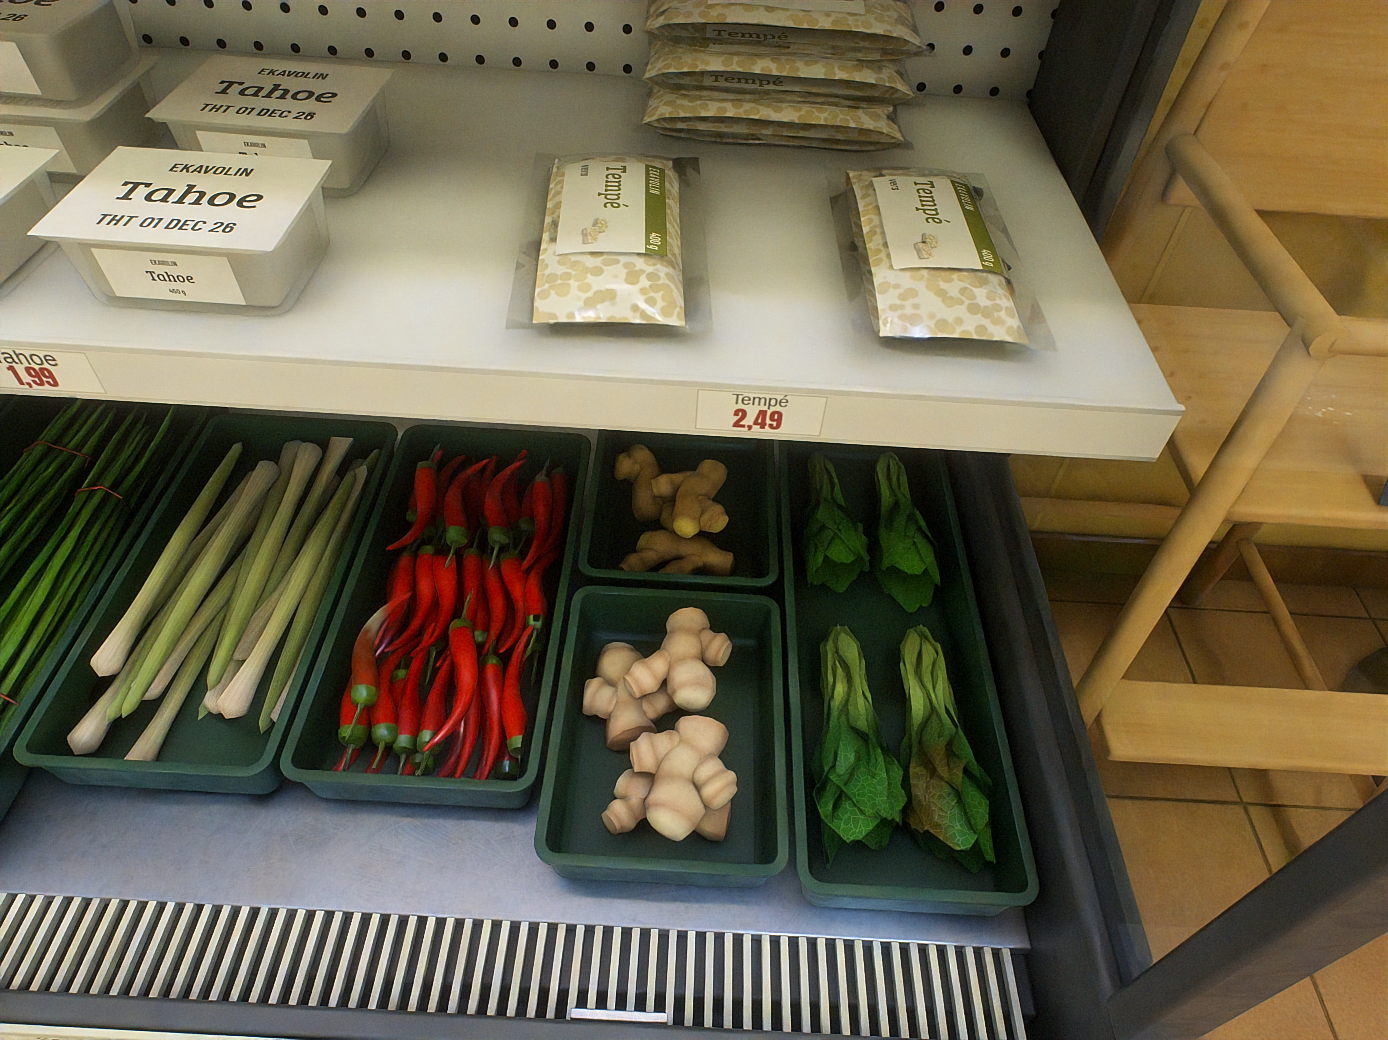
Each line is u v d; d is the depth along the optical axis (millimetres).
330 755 708
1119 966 547
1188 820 1138
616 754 721
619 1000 629
